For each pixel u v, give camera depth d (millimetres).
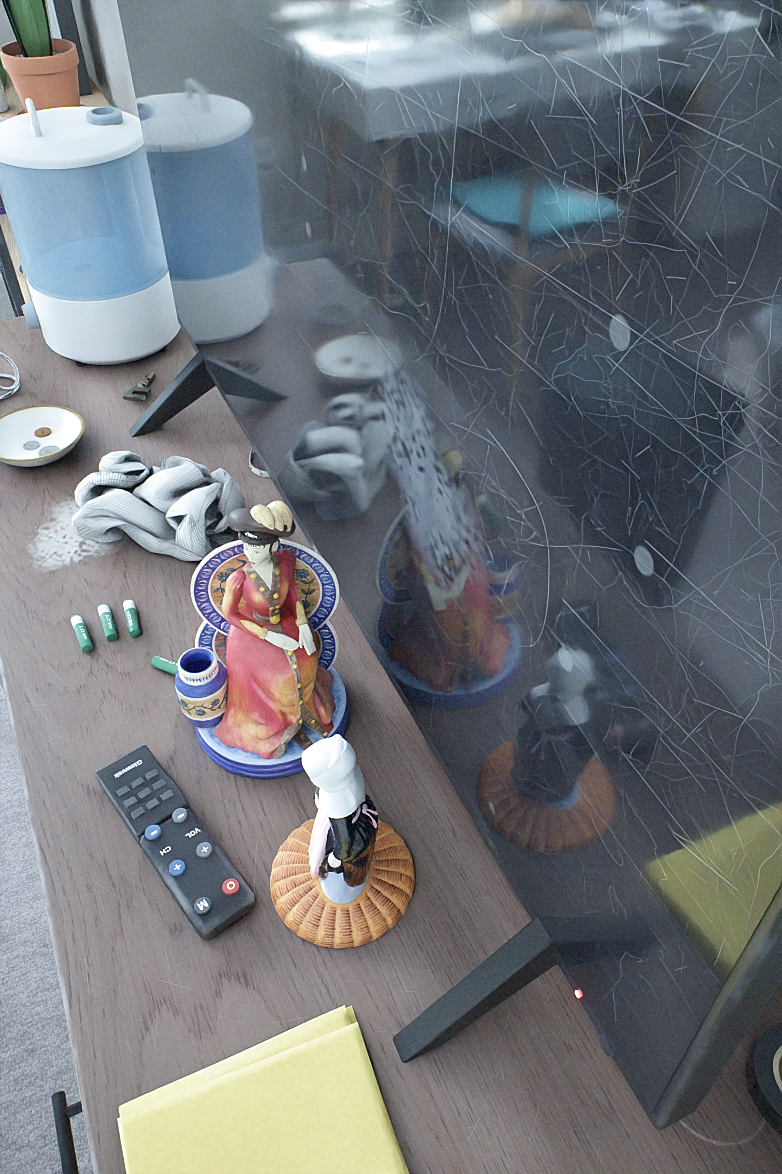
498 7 321
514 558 437
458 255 400
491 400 411
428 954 623
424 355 465
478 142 358
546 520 396
